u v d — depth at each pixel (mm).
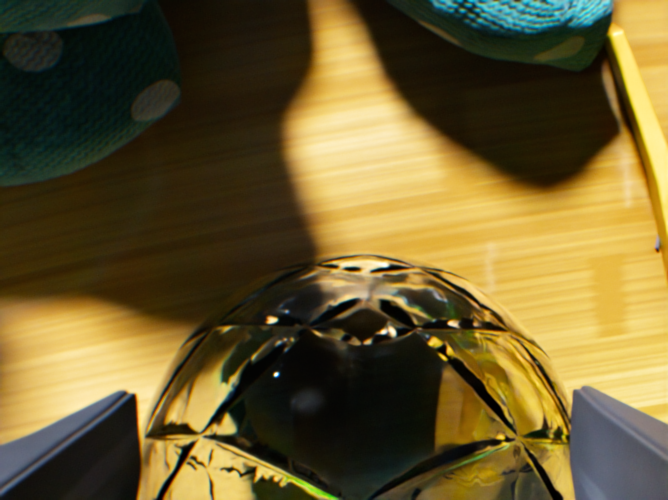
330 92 181
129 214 189
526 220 202
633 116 184
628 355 223
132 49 149
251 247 197
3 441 213
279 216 194
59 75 146
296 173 190
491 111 188
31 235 187
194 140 182
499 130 190
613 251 208
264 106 181
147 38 150
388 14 174
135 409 133
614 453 123
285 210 194
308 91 181
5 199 182
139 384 211
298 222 195
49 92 147
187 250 195
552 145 193
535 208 201
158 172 185
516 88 186
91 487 112
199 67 175
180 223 192
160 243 193
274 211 193
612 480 124
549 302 213
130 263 195
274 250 198
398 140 189
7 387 206
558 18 154
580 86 187
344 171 191
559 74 185
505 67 183
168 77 155
